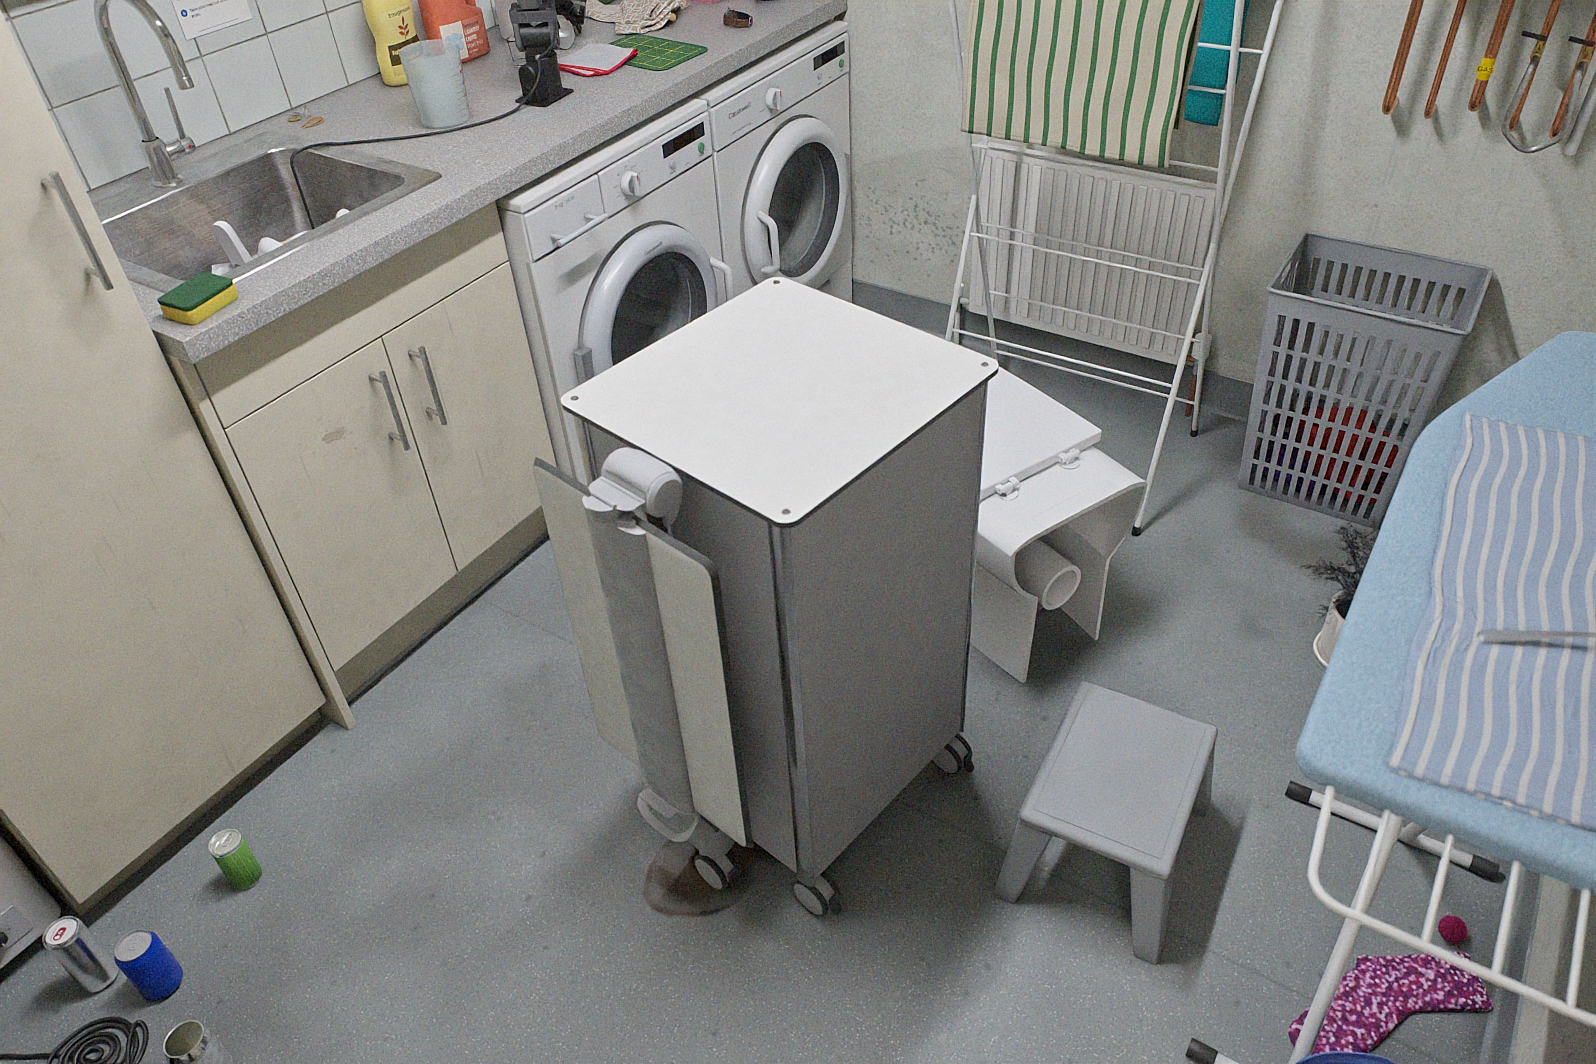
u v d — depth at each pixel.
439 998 1.838
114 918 1.978
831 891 1.886
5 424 1.564
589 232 2.326
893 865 1.986
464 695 2.338
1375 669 1.153
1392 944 1.832
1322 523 2.619
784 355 1.631
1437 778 1.045
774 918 1.919
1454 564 1.258
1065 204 2.809
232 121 2.316
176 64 1.887
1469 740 1.077
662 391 1.574
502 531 2.478
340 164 2.199
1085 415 2.990
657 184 2.454
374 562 2.191
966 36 2.171
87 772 1.839
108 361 1.656
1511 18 2.163
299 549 2.030
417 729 2.274
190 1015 1.836
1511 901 0.973
